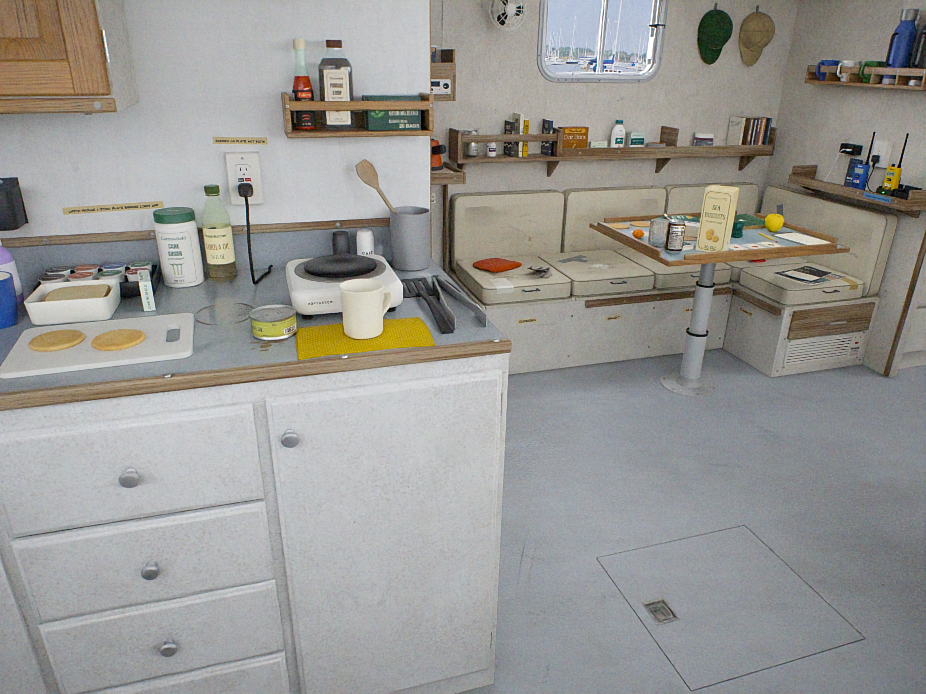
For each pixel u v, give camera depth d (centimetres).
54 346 115.5
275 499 123.9
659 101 352.3
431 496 132.1
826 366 333.2
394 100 152.2
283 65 149.7
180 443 111.9
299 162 158.9
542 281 310.8
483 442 130.8
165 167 150.5
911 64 284.6
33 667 120.7
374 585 136.6
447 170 318.0
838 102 337.2
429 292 149.7
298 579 130.2
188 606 125.0
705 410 292.4
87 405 106.7
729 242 263.6
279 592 132.6
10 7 105.7
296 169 159.3
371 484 126.7
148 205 152.5
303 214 163.9
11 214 138.5
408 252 163.5
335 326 130.8
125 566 117.8
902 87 289.9
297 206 162.7
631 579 196.5
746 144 364.8
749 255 256.8
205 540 120.6
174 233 145.7
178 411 110.9
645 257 350.9
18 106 111.8
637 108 350.1
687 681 164.2
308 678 141.2
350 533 129.7
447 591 143.4
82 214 149.1
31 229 147.2
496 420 129.9
